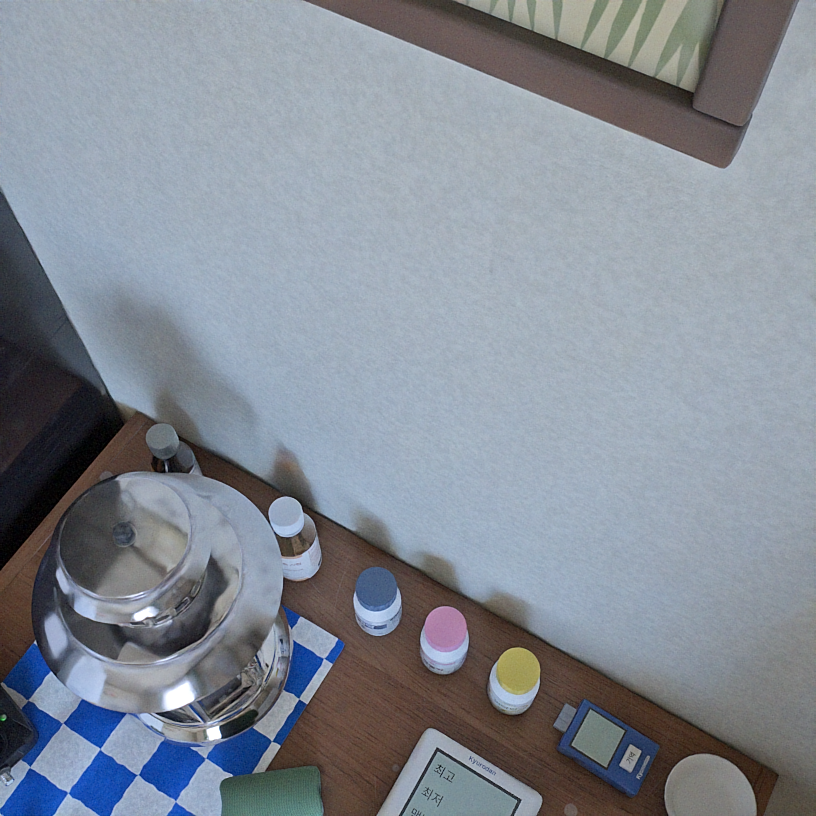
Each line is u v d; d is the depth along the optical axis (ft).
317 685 3.019
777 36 1.045
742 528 1.953
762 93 1.166
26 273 2.859
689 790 2.852
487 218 1.625
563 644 3.053
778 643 2.260
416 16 1.293
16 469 3.256
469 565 2.954
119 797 2.847
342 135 1.661
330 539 3.277
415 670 3.053
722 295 1.469
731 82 1.116
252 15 1.546
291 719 2.966
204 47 1.676
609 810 2.845
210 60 1.695
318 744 2.939
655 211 1.409
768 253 1.356
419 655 3.077
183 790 2.855
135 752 2.914
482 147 1.499
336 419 2.629
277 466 3.197
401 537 3.087
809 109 1.149
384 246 1.855
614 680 3.059
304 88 1.618
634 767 2.846
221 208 2.076
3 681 3.024
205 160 1.960
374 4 1.316
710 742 2.943
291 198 1.899
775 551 1.954
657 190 1.375
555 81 1.252
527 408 2.040
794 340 1.461
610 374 1.784
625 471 2.025
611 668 2.989
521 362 1.914
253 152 1.846
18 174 2.499
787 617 2.140
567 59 1.225
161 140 1.991
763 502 1.841
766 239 1.338
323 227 1.918
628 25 1.169
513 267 1.691
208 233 2.195
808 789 2.890
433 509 2.759
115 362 3.259
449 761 2.768
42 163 2.374
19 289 2.863
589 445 2.022
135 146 2.067
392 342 2.131
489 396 2.087
